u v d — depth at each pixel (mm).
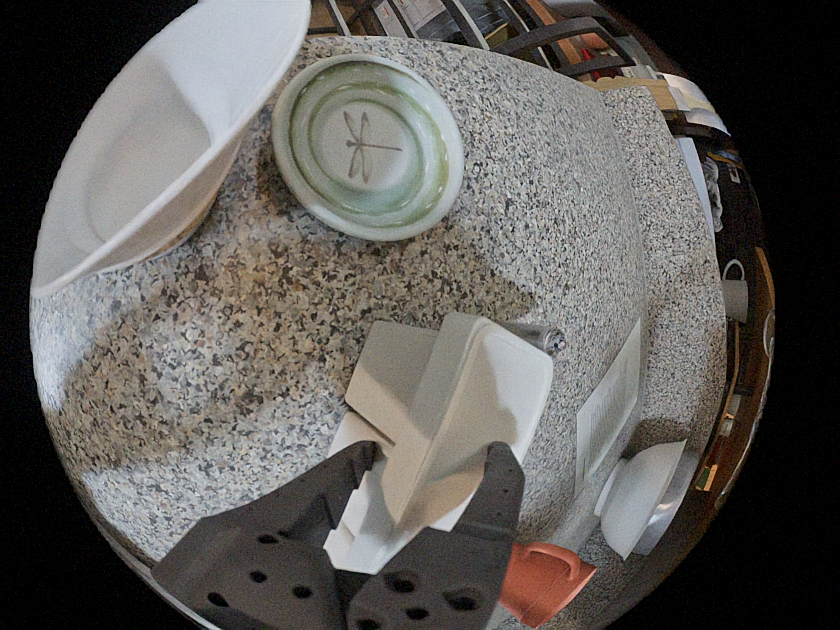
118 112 52
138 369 97
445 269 177
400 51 147
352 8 896
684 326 364
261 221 123
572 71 447
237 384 123
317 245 138
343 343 149
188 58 55
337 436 140
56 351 65
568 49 433
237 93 64
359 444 106
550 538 329
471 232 186
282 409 135
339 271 145
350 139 131
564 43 427
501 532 56
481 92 184
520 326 162
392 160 144
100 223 74
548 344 147
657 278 386
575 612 281
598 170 291
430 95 137
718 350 304
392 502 88
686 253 322
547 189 229
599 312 298
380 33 826
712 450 354
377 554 82
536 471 261
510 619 348
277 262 129
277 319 131
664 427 444
